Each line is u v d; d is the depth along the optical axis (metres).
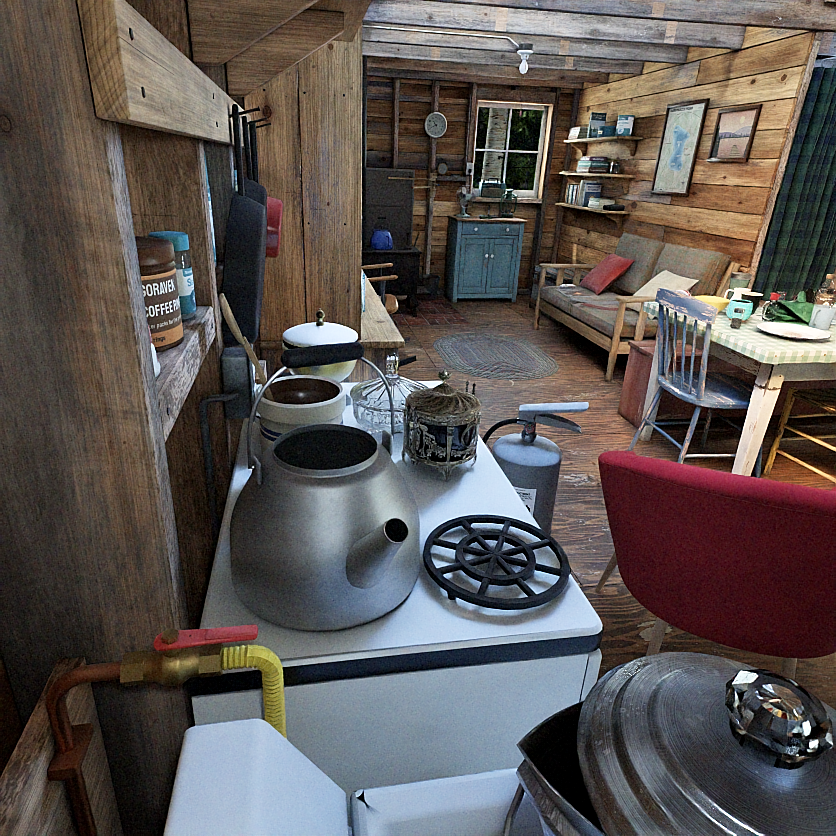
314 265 1.593
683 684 0.264
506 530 0.773
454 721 0.647
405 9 3.506
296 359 0.583
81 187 0.392
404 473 0.936
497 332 5.255
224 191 1.140
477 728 0.658
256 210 0.935
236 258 0.888
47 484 0.469
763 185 3.753
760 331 2.509
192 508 0.948
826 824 0.211
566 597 0.679
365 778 0.658
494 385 3.971
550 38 4.246
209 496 0.932
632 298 3.898
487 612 0.651
